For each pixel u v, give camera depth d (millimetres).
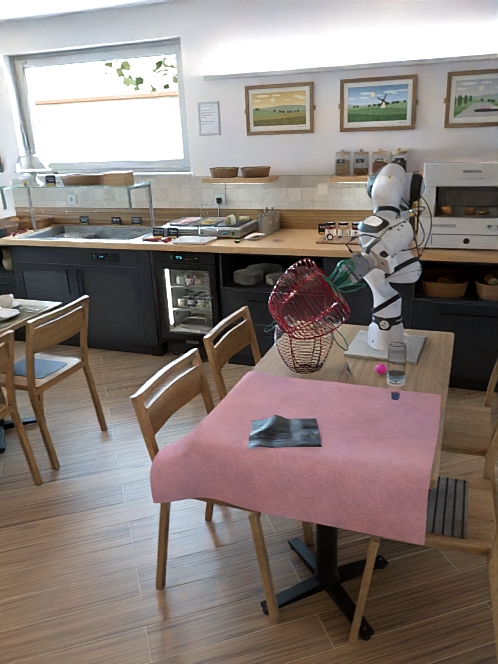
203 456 1789
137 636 2033
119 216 4913
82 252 4368
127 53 4523
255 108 4215
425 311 3606
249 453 1741
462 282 3810
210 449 1783
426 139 3896
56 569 2361
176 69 4446
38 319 2811
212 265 4028
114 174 4117
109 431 3417
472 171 3451
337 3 3809
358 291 3714
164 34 4278
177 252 4096
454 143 3845
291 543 2398
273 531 2521
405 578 2233
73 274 4467
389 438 1771
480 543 1742
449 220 3437
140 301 4332
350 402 2006
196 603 2161
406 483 1579
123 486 2887
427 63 3694
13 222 4920
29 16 4487
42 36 4626
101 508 2727
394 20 3727
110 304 4447
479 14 3557
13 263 4640
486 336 3527
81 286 4478
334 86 3987
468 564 2287
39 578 2318
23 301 3400
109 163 4903
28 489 2898
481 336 3537
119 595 2215
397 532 1600
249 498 1748
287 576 2269
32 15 4454
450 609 2084
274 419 1871
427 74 3765
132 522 2621
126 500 2777
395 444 1737
